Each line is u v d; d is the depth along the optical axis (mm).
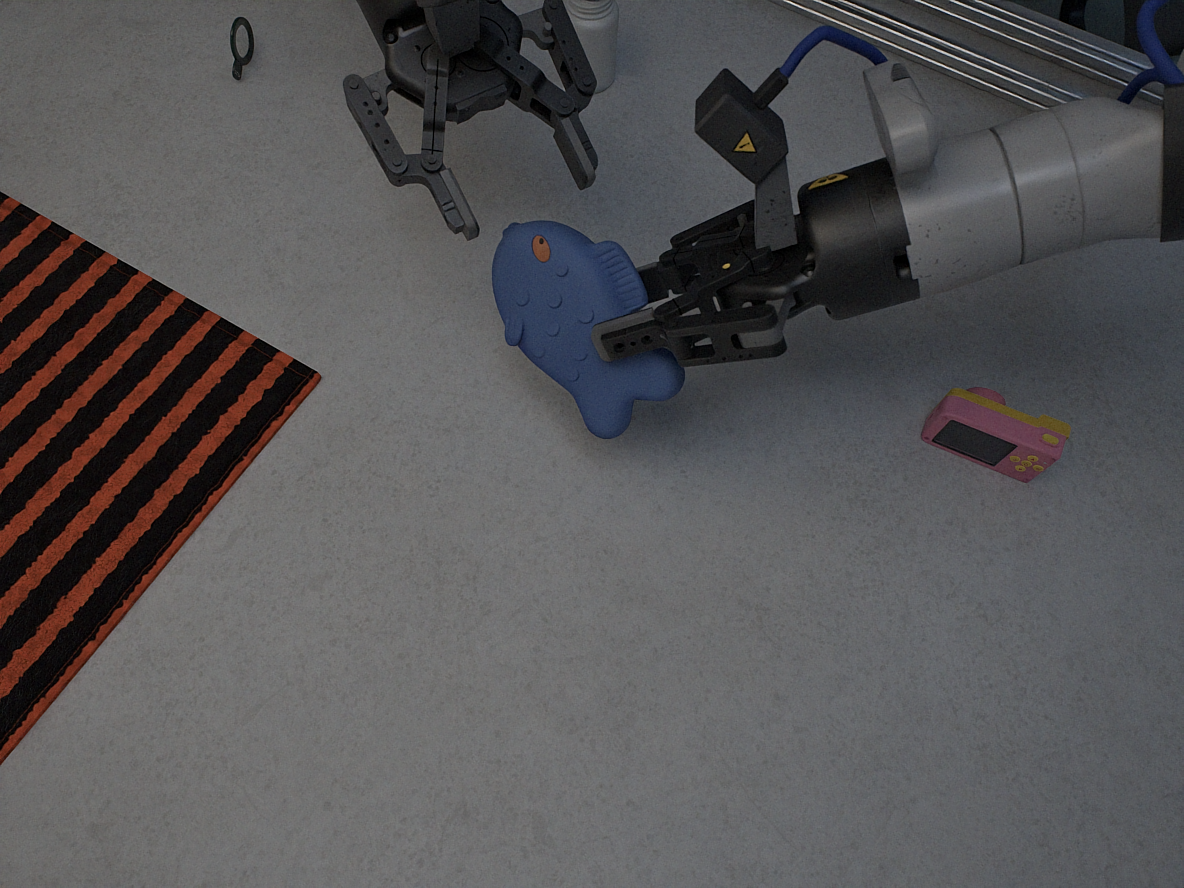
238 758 510
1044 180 392
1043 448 560
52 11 763
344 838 494
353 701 526
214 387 608
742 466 599
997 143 403
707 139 405
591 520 579
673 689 534
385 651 539
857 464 602
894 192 412
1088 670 547
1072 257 683
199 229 669
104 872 484
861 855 498
